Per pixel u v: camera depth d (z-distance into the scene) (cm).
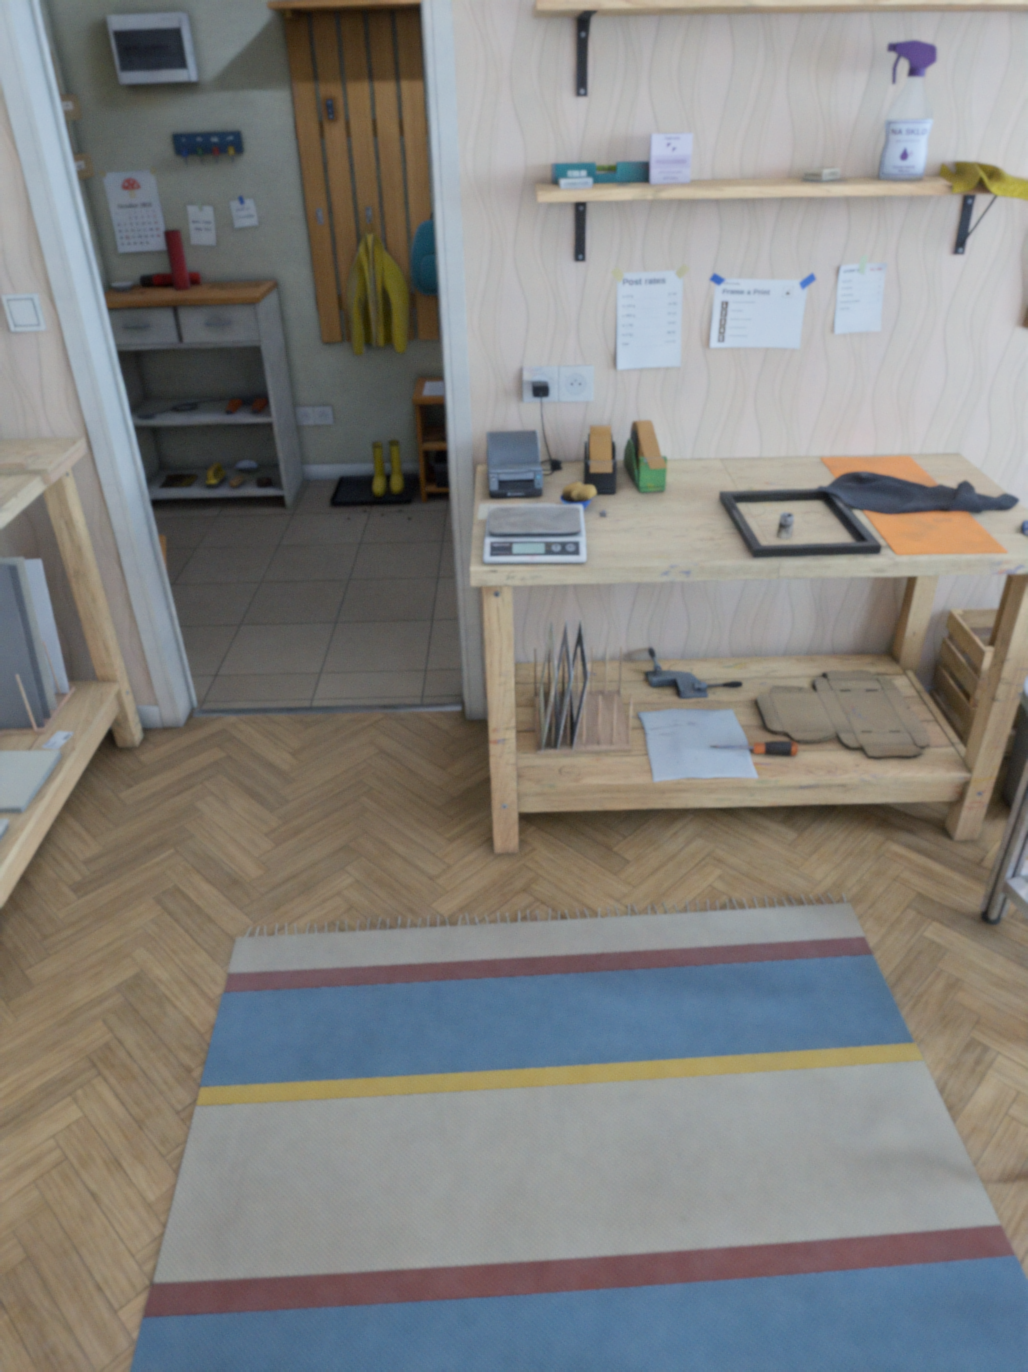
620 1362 136.9
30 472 210.4
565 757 228.6
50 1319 143.7
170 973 201.0
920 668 272.1
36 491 208.6
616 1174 161.2
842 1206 155.4
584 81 195.5
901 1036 182.9
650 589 258.1
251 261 400.0
